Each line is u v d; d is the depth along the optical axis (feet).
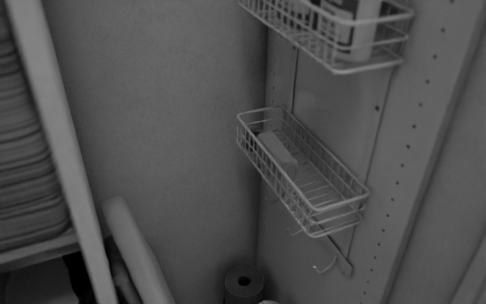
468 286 1.756
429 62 1.675
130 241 2.171
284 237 3.447
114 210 2.151
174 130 3.011
